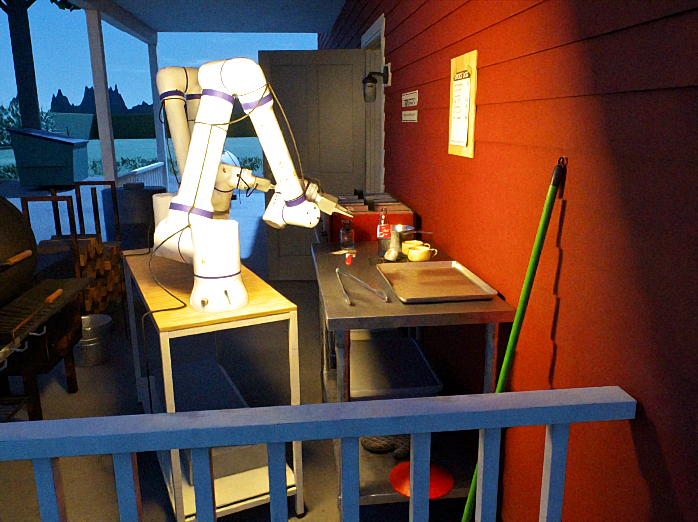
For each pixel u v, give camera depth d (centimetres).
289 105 501.4
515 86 172.7
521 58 169.3
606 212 126.9
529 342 169.5
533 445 168.5
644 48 110.9
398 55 347.6
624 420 122.1
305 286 520.4
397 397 227.9
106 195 516.2
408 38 315.5
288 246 531.4
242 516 217.6
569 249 142.3
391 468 205.7
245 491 208.4
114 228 520.3
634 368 117.9
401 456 209.9
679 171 102.6
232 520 215.5
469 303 183.1
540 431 164.5
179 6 636.1
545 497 121.3
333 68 492.8
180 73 265.8
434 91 267.2
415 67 304.6
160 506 223.9
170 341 393.0
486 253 205.2
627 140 116.8
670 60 103.2
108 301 434.8
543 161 156.5
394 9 356.5
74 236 376.7
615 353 124.7
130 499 110.0
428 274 217.6
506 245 184.7
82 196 1191.9
